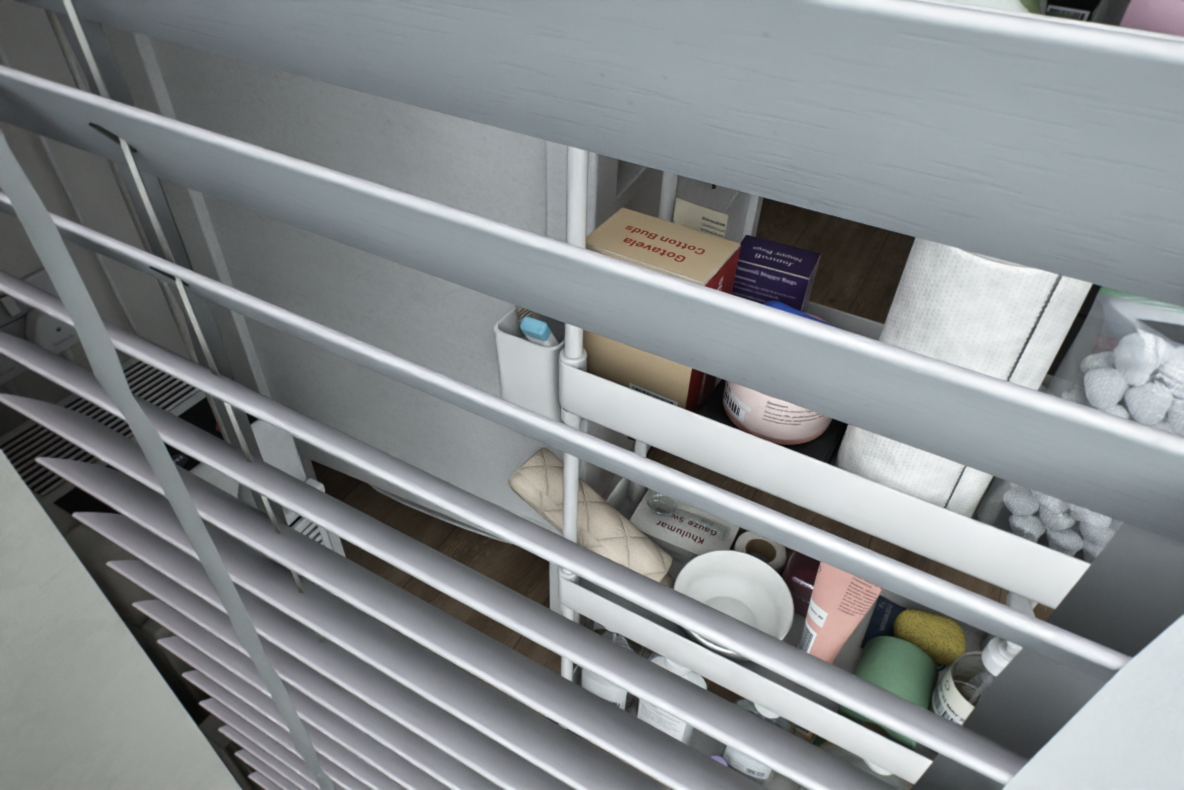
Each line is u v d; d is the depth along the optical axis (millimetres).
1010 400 100
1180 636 107
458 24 123
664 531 759
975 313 363
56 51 742
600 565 188
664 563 700
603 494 962
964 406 113
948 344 380
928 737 152
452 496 201
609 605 675
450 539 1154
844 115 103
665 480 145
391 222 158
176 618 463
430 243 163
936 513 435
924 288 380
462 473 924
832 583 586
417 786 388
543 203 626
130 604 654
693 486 143
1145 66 74
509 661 271
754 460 482
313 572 279
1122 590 148
